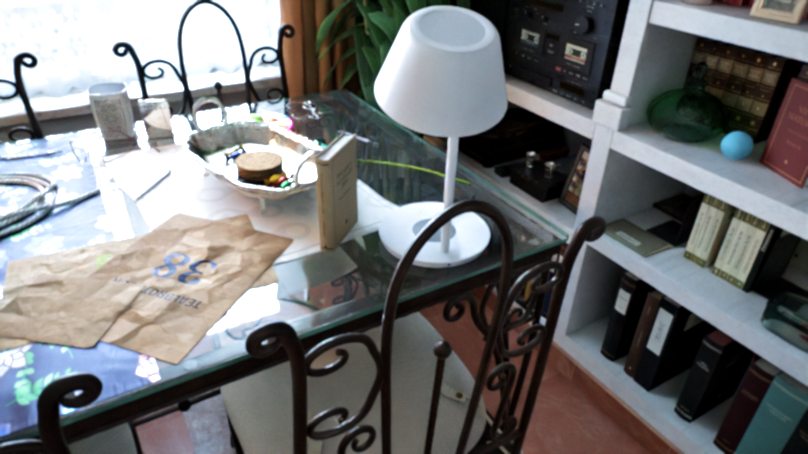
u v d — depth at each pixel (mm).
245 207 1048
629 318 1518
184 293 829
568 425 1567
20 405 654
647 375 1490
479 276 931
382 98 805
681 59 1346
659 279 1338
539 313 1091
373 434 694
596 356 1613
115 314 783
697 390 1370
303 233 977
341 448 678
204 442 1493
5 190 1080
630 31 1259
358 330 840
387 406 673
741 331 1191
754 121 1268
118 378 691
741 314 1209
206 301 816
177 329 766
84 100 1558
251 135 1212
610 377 1567
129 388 679
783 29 1002
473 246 928
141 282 849
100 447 881
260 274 872
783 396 1183
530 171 1720
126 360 717
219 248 929
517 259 943
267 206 1053
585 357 1635
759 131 1274
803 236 1035
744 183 1118
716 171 1162
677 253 1401
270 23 1728
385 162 1216
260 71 1818
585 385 1649
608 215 1502
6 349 728
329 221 896
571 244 692
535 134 1897
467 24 773
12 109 1489
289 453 880
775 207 1064
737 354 1356
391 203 1072
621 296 1495
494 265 918
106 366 707
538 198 1679
